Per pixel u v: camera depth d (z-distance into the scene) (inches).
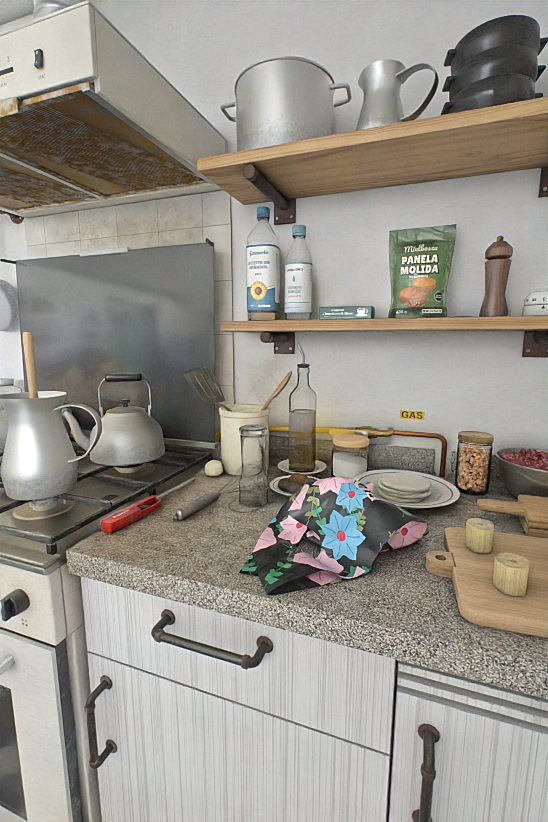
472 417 38.23
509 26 26.75
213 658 23.46
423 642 18.04
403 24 35.21
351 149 30.18
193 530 27.88
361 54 36.71
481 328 31.60
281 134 31.62
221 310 45.29
